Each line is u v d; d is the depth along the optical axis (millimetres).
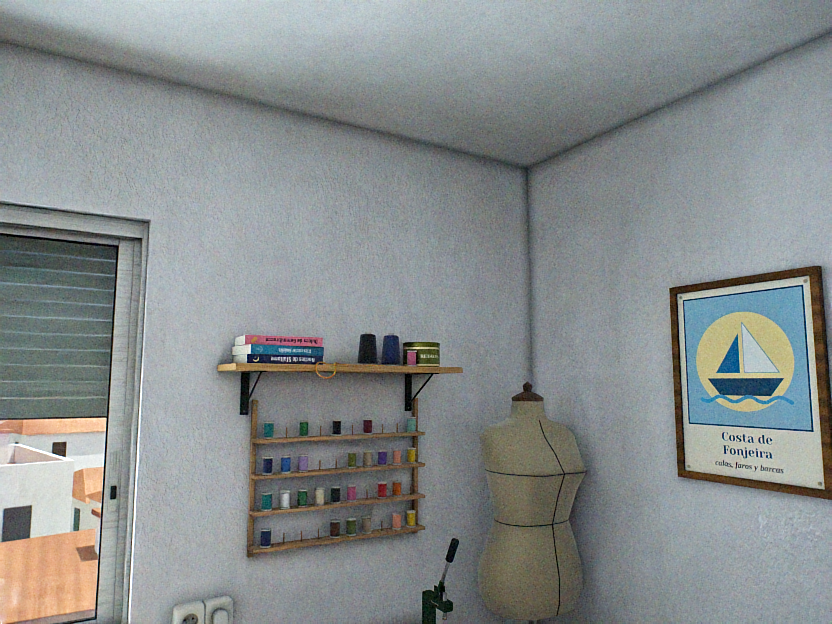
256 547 1658
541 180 2291
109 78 1613
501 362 2205
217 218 1725
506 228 2279
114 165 1598
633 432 1862
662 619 1737
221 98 1764
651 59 1568
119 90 1623
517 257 2294
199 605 1564
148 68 1620
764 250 1549
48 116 1530
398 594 1904
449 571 2008
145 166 1638
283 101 1808
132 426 1599
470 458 2094
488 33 1454
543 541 1784
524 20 1401
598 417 1984
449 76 1658
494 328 2204
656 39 1477
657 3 1337
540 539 1782
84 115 1573
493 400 2170
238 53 1545
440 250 2113
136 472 1572
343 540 1762
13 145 1485
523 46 1509
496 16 1386
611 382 1947
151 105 1661
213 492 1648
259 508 1707
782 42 1488
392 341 1839
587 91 1741
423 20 1402
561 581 1779
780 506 1478
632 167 1926
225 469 1670
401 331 2001
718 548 1607
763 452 1509
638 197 1899
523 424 1857
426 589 1957
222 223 1731
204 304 1683
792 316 1469
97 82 1596
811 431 1417
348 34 1459
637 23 1411
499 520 1834
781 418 1477
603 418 1966
